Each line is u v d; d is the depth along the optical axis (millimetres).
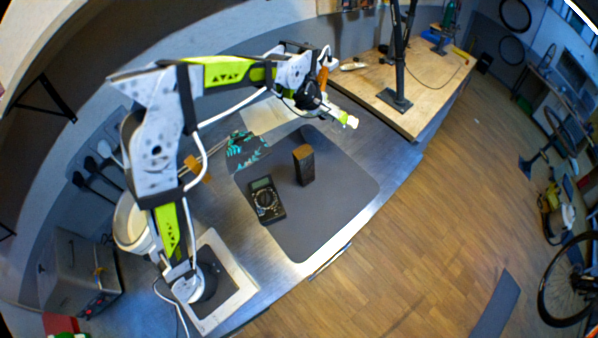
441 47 945
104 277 296
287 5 506
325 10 588
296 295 1099
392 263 1157
